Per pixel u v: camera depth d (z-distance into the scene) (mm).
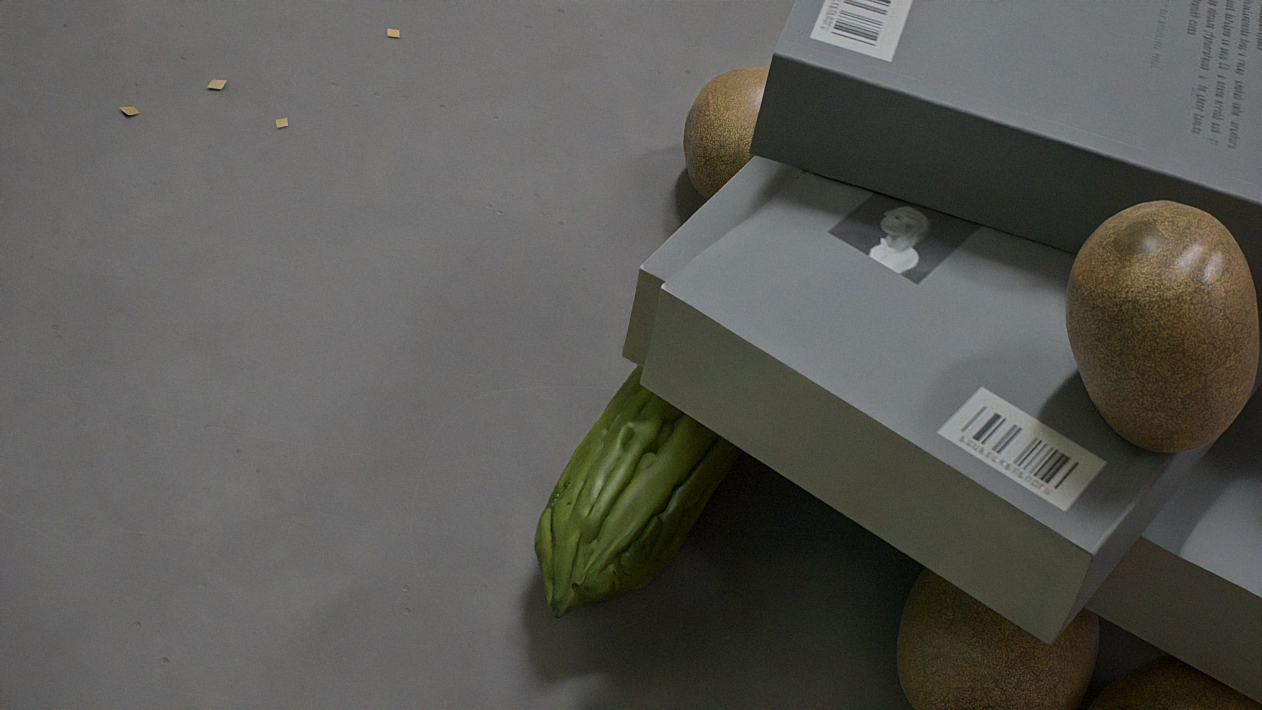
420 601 515
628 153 640
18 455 527
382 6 671
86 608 499
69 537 512
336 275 587
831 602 534
